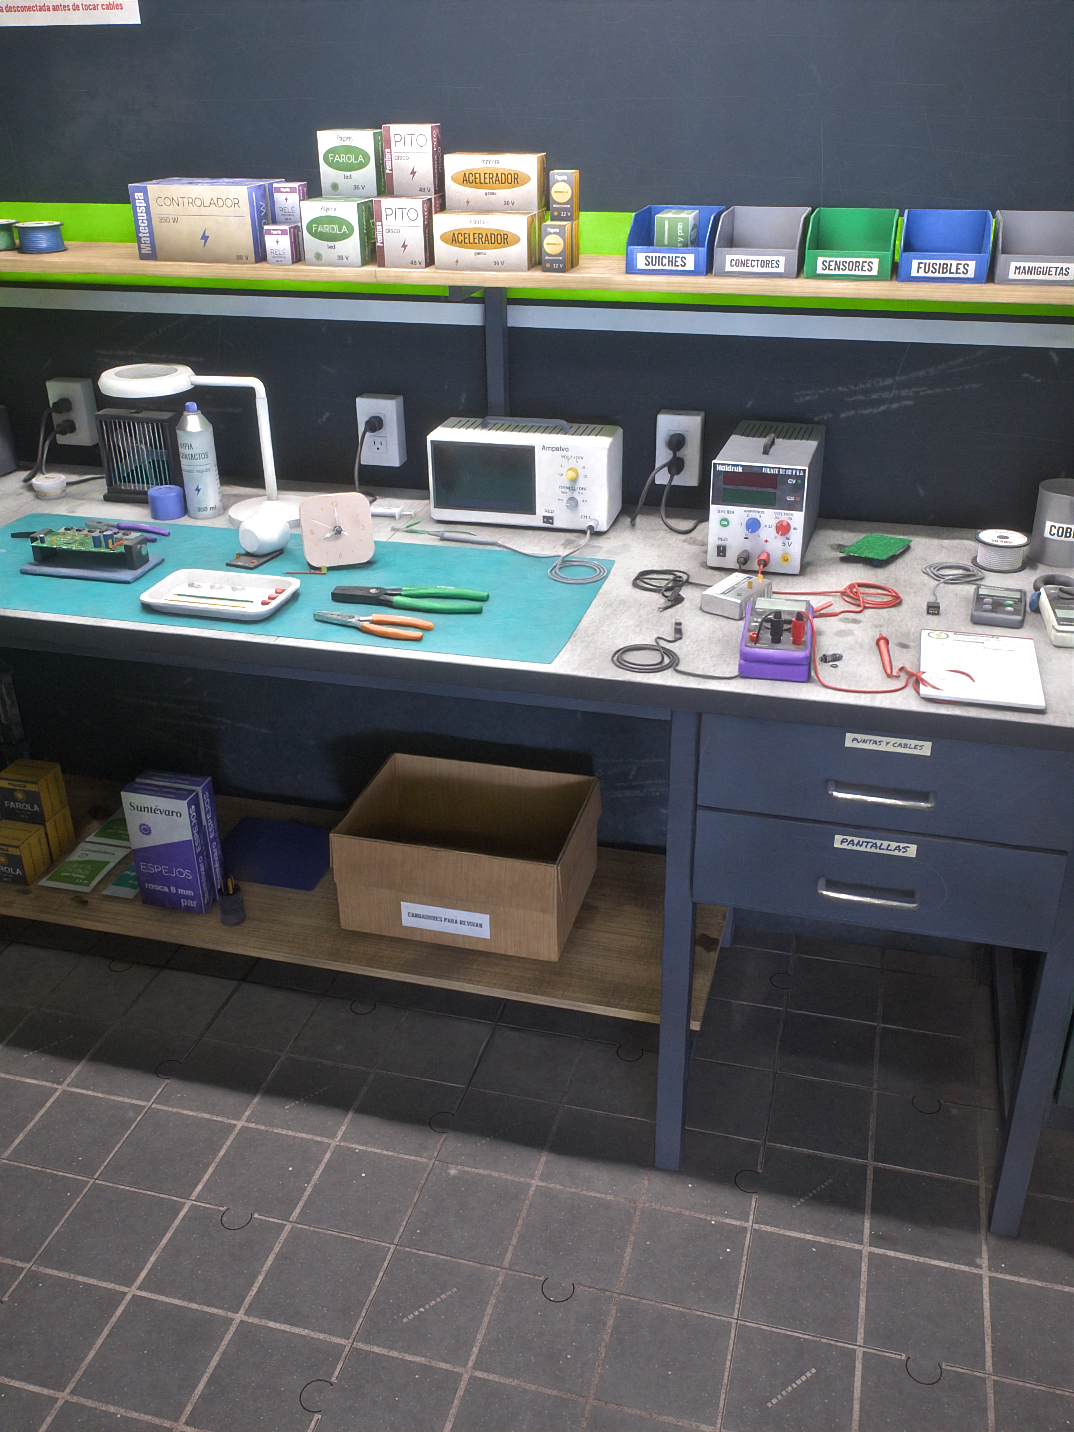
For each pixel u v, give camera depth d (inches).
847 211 73.65
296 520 83.51
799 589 73.03
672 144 76.93
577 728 96.82
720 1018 91.52
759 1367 67.22
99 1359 68.08
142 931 90.64
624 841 100.30
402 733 101.17
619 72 75.92
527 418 81.52
